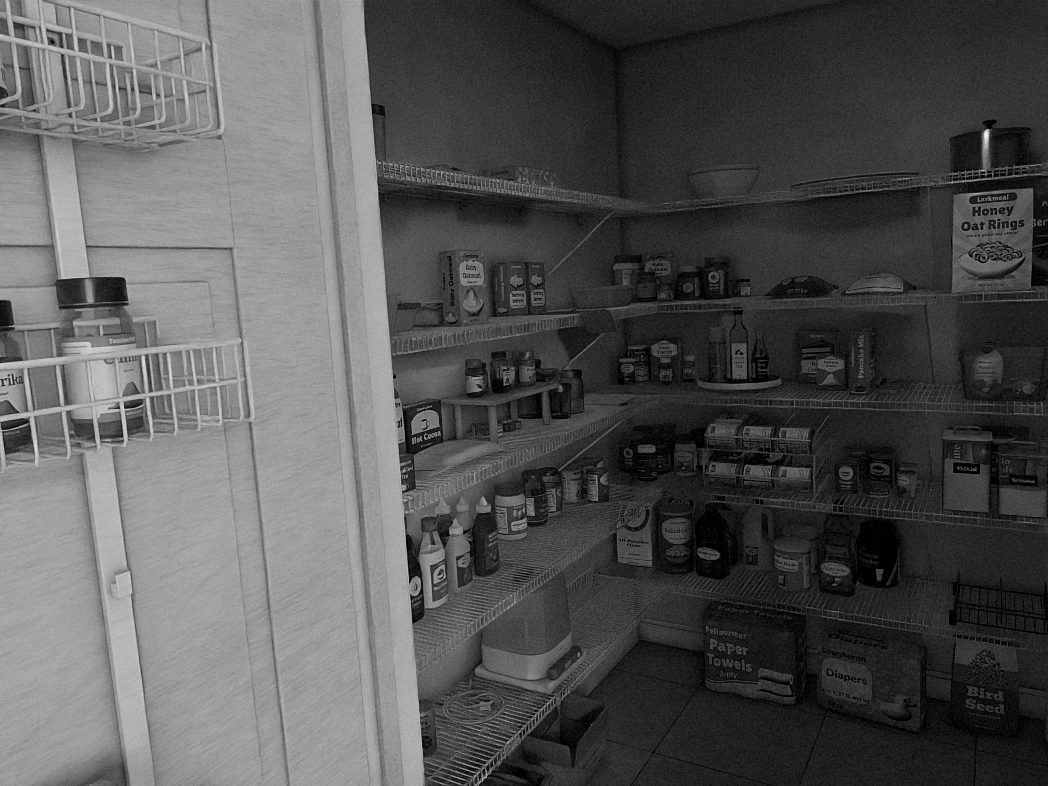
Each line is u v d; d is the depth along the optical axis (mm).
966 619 2714
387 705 987
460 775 2162
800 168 2778
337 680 868
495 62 2335
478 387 2056
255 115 756
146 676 672
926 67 2538
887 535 2683
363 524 947
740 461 2756
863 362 2477
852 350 2489
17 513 580
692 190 2986
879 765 2437
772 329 2909
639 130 3059
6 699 576
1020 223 2174
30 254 587
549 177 2343
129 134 647
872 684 2649
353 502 942
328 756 859
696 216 2993
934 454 2690
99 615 635
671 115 2986
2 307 500
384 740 985
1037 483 2233
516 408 2327
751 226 2894
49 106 584
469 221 2238
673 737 2646
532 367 2232
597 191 2950
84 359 496
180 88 688
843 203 2723
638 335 3185
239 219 743
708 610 2975
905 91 2578
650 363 3176
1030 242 2169
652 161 3050
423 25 2041
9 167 569
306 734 830
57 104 589
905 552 2784
